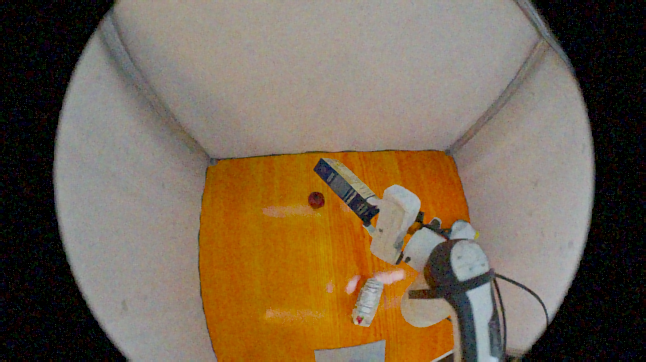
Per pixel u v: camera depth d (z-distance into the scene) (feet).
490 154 1.757
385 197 1.072
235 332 1.442
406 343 1.412
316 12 0.819
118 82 0.513
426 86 1.449
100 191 0.464
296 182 2.430
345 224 2.211
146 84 0.868
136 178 0.958
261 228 2.142
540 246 0.639
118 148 0.699
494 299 0.260
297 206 2.290
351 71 1.330
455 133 2.241
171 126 1.445
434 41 0.929
